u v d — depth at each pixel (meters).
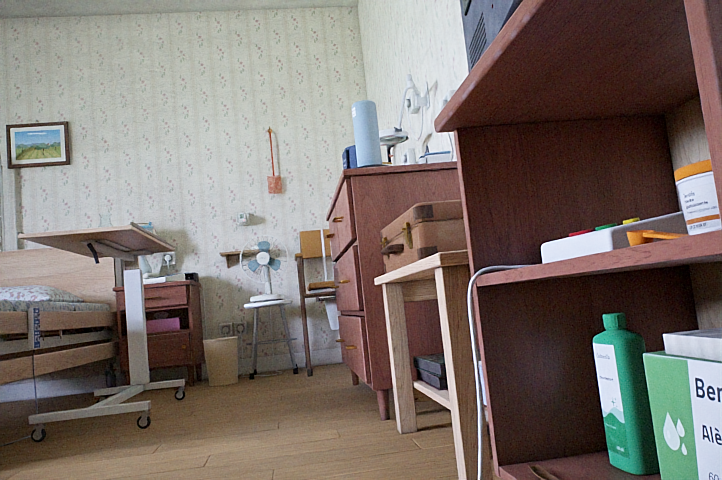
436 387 1.508
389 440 1.594
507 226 0.914
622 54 0.691
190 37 4.033
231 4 4.009
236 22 4.085
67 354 2.713
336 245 2.514
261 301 3.569
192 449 1.736
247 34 4.085
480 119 0.893
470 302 0.868
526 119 0.919
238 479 1.365
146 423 2.168
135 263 2.906
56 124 3.836
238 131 3.999
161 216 3.871
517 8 0.594
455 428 1.053
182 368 3.765
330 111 4.094
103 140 3.882
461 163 0.916
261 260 3.624
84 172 3.843
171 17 4.033
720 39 0.377
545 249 0.857
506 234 0.912
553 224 0.923
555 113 0.902
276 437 1.782
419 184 1.951
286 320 3.759
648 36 0.647
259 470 1.425
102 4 3.845
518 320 0.898
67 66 3.909
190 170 3.929
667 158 0.960
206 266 3.869
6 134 3.791
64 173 3.827
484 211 0.912
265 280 3.636
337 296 2.707
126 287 2.882
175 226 3.874
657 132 0.964
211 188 3.932
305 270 3.945
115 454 1.777
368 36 3.862
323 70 4.122
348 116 4.105
